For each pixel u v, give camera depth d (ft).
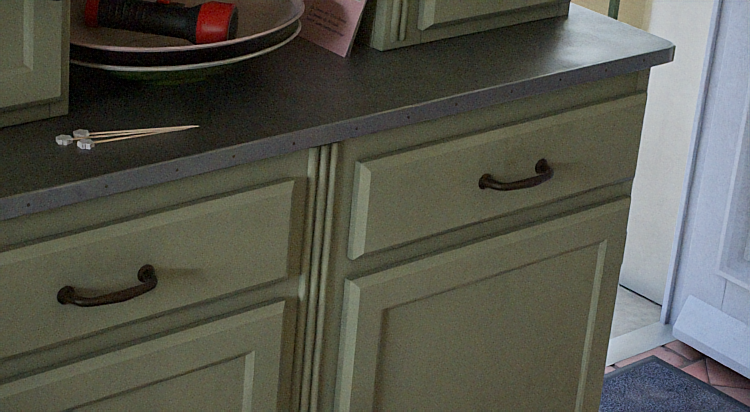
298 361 8.014
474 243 8.474
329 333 8.104
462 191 8.236
